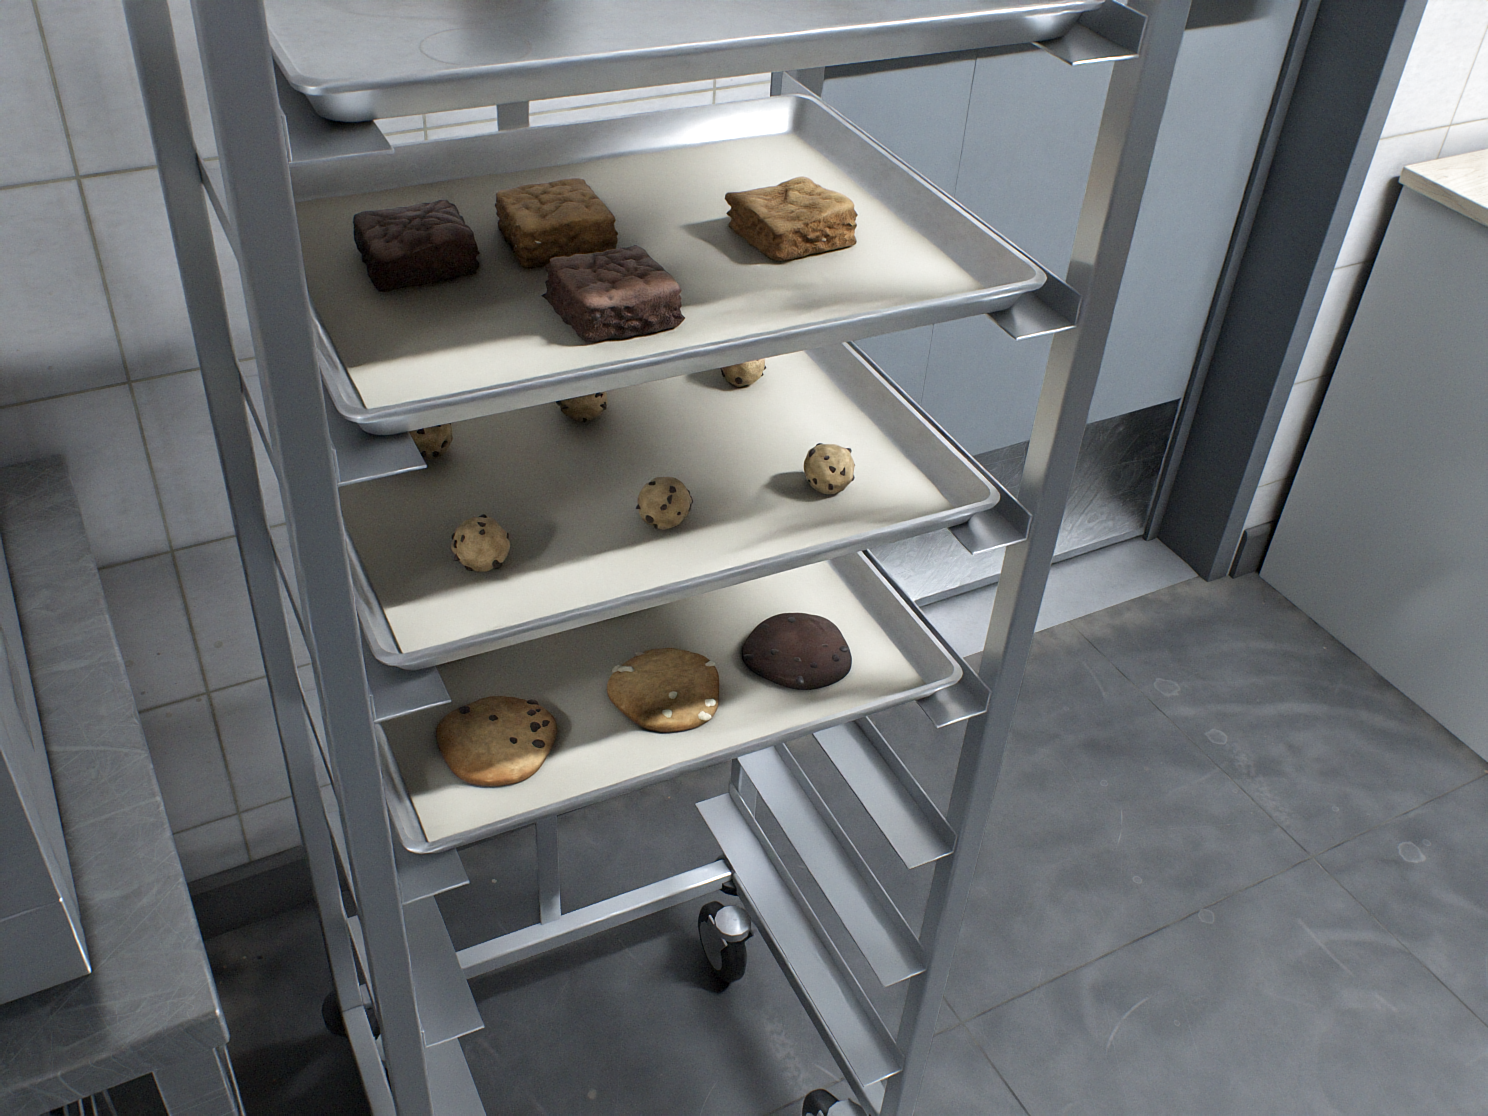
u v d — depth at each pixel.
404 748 0.999
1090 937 1.844
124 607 1.440
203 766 1.613
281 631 1.193
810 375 1.108
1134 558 2.476
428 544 0.917
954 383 2.053
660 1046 1.684
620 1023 1.705
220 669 1.544
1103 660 2.268
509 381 0.768
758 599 1.149
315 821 1.344
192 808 1.642
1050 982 1.786
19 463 1.279
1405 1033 1.757
